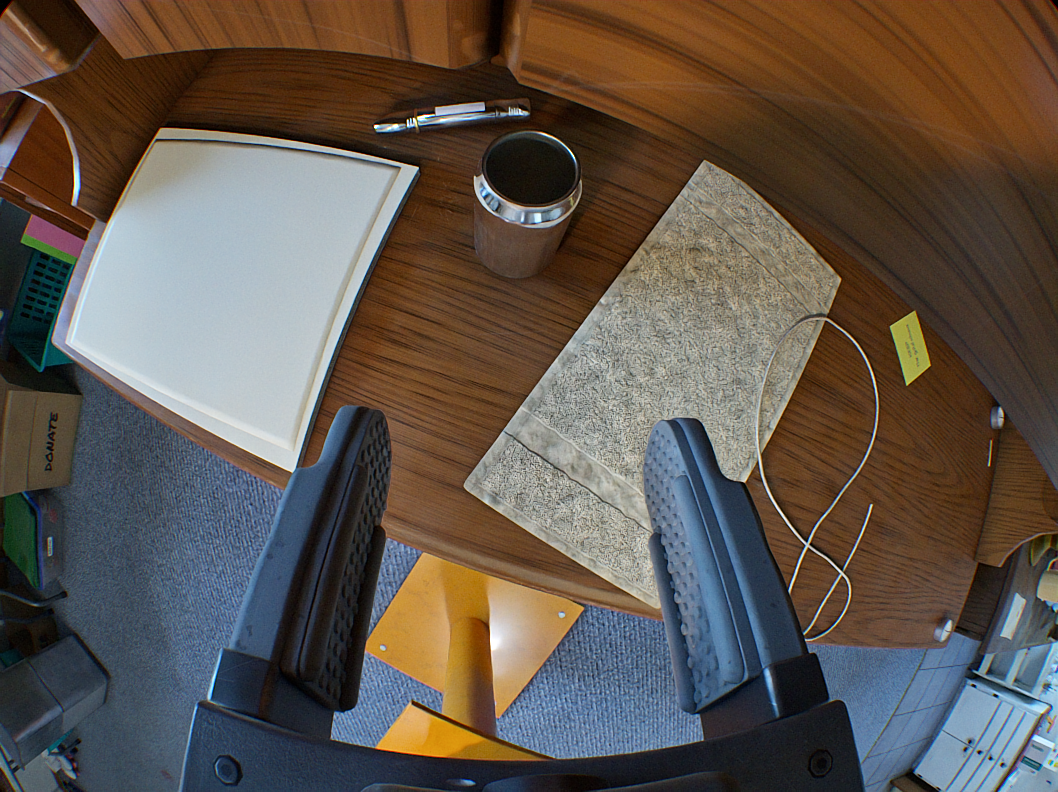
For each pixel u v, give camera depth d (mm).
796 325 369
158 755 950
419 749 446
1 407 711
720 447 357
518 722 1163
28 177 211
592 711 1191
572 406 344
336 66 337
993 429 430
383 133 326
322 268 319
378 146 339
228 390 305
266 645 55
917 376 399
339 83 337
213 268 306
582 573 344
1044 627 508
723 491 89
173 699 1004
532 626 1171
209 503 1087
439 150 345
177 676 1019
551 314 350
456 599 1151
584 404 345
